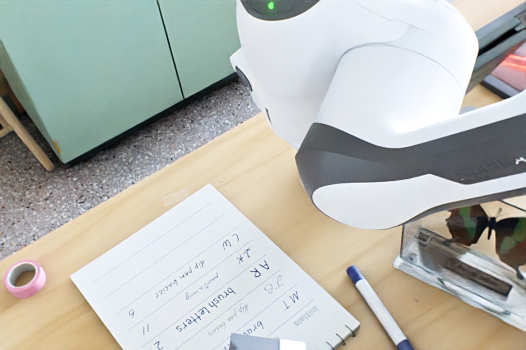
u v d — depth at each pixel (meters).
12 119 1.961
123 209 0.769
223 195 0.764
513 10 0.909
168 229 0.730
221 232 0.718
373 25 0.448
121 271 0.700
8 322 0.684
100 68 1.894
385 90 0.435
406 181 0.403
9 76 2.046
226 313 0.650
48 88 1.831
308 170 0.445
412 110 0.431
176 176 0.794
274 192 0.758
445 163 0.375
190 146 2.128
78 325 0.671
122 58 1.918
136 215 0.760
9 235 1.969
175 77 2.081
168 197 0.773
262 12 0.448
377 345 0.617
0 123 2.322
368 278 0.667
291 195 0.752
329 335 0.621
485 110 0.359
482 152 0.356
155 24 1.915
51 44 1.756
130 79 1.981
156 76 2.033
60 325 0.674
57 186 2.081
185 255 0.704
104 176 2.085
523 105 0.340
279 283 0.666
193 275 0.685
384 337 0.622
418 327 0.624
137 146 2.158
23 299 0.701
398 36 0.448
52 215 2.001
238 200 0.757
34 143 2.048
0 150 2.228
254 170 0.785
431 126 0.388
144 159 2.114
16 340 0.669
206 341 0.632
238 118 2.189
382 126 0.419
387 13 0.451
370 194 0.422
